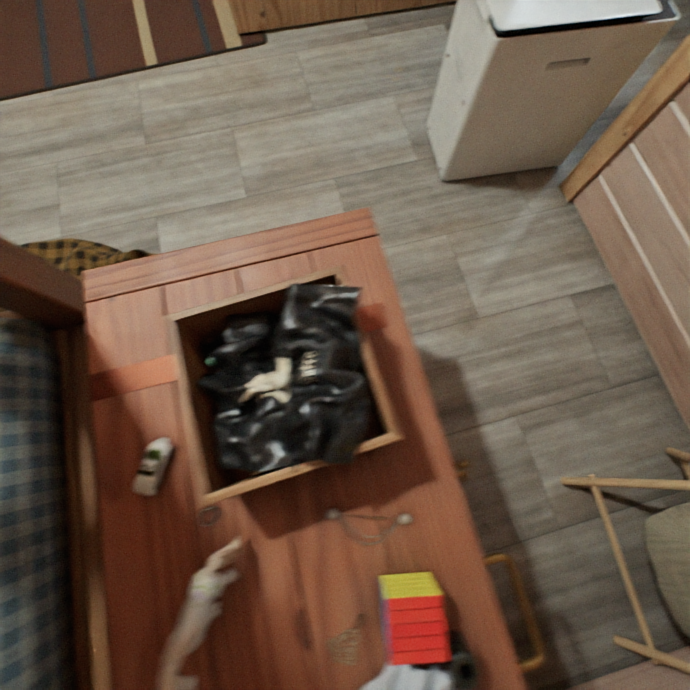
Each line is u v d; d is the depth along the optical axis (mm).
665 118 823
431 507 451
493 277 1085
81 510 595
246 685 399
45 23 1343
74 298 576
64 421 623
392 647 358
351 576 429
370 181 1174
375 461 465
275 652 407
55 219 1122
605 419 973
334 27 1361
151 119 1232
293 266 539
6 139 1202
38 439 532
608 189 1021
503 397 986
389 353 504
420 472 462
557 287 1078
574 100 931
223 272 535
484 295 1068
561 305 1063
